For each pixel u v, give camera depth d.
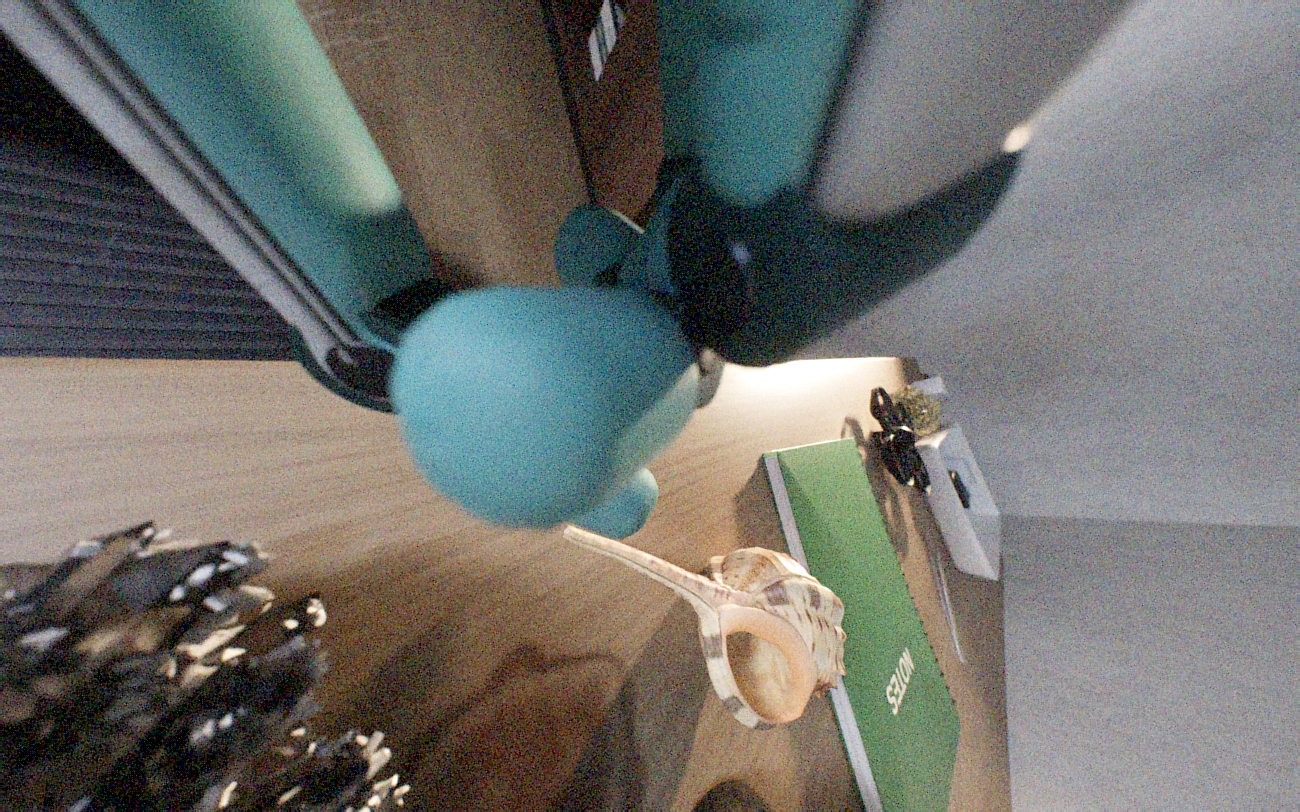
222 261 0.437
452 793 0.083
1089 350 0.718
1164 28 0.657
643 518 0.077
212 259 0.433
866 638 0.210
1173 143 0.653
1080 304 0.720
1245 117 0.616
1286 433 0.615
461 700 0.087
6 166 0.376
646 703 0.118
